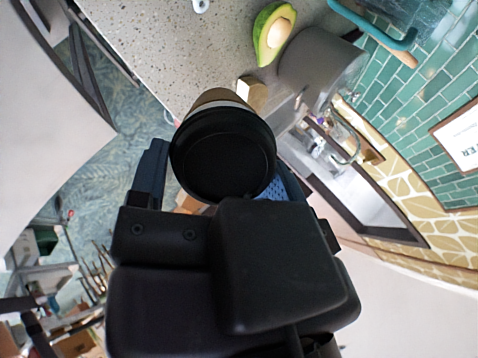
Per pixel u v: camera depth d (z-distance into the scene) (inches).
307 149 130.06
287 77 15.00
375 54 21.01
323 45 12.22
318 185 93.18
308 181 94.18
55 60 5.61
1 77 3.20
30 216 8.10
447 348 18.60
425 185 27.79
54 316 28.33
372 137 34.54
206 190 4.50
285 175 4.77
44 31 12.46
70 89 6.72
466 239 23.27
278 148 100.17
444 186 23.61
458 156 17.90
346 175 128.15
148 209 2.40
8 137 4.77
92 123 9.19
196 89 10.85
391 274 67.77
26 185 6.96
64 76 6.05
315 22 13.34
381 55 20.32
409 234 47.43
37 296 18.44
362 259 101.63
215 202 4.64
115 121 43.83
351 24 17.78
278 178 4.72
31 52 3.92
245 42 10.51
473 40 8.83
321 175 129.99
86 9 3.62
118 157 53.54
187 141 3.66
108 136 10.86
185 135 3.71
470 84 11.89
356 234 89.30
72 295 86.77
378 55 20.72
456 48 11.06
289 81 15.16
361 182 125.92
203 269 2.14
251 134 3.83
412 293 47.66
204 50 8.98
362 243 90.92
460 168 18.43
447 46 11.86
